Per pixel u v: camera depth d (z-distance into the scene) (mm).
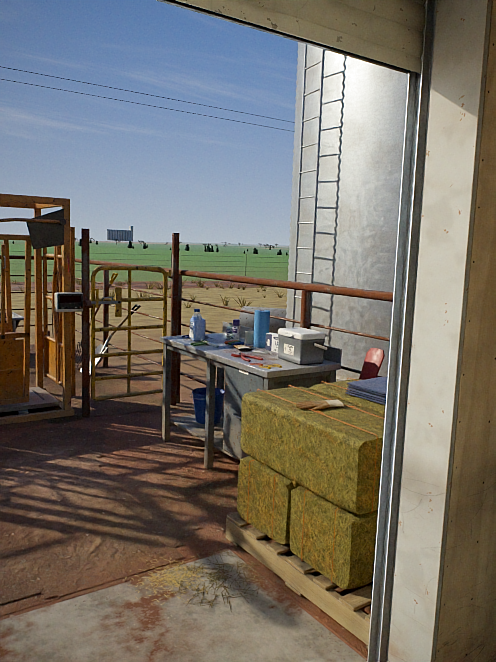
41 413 5394
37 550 3117
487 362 1815
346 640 2499
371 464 2552
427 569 1844
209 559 3100
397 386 1955
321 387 3433
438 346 1770
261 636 2498
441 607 1852
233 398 4012
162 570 2965
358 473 2516
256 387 3780
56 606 2651
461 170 1675
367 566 2617
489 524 1946
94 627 2516
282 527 2969
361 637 2466
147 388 6740
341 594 2834
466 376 1762
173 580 2880
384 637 2034
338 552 2623
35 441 4804
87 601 2697
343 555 2596
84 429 5160
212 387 4286
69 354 5462
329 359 4060
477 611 1977
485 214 1710
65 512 3563
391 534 1980
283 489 2949
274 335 4321
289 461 2895
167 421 4920
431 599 1837
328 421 2749
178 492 3939
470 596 1940
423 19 1774
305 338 3851
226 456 4649
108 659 2325
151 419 5556
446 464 1767
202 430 4686
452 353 1730
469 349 1753
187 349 4466
